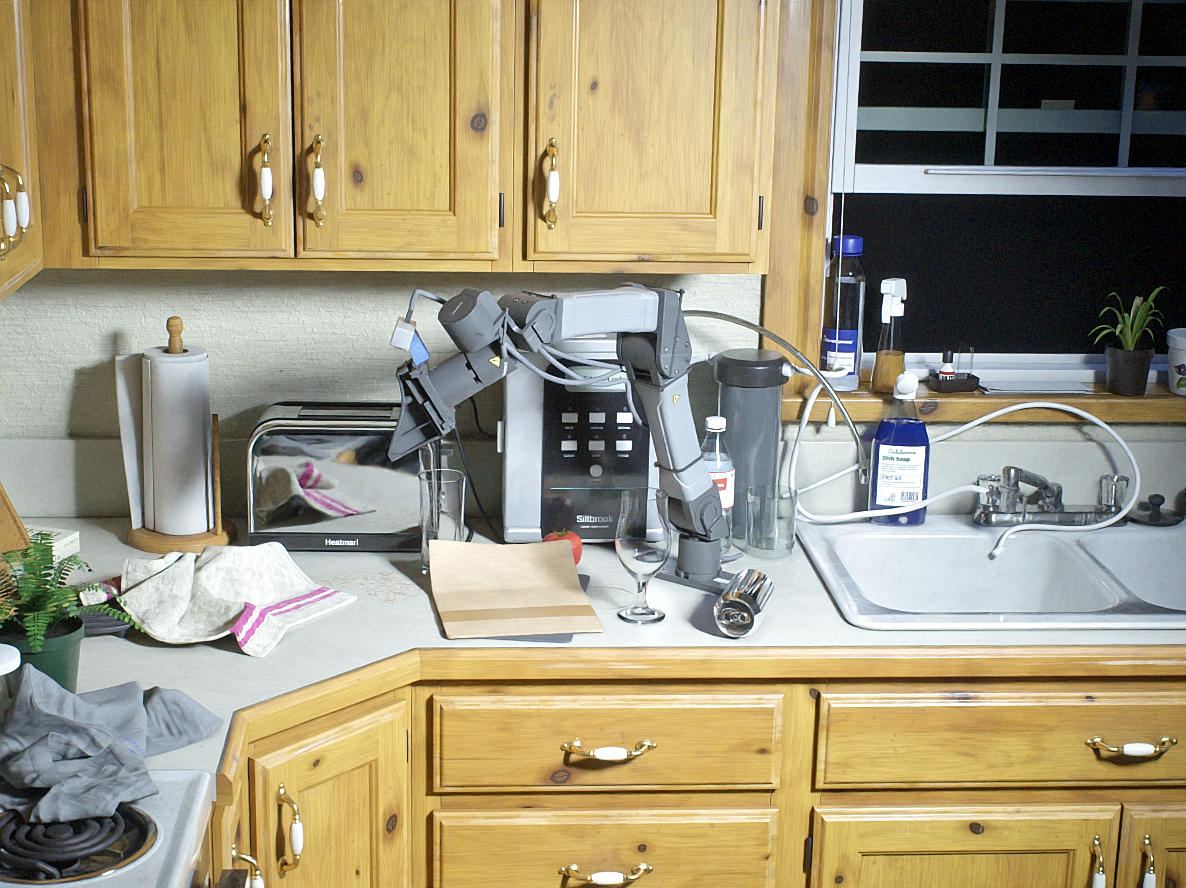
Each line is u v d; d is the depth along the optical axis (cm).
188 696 230.3
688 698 261.3
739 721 261.9
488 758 261.0
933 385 318.0
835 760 264.4
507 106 270.5
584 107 270.0
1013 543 310.1
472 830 263.5
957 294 327.0
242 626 254.2
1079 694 265.0
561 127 269.7
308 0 263.1
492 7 265.2
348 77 266.9
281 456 291.5
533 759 261.4
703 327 312.1
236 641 258.5
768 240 277.7
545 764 261.7
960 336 328.9
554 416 294.7
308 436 290.8
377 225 271.5
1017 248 325.6
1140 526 314.3
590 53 268.2
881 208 322.3
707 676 259.5
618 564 293.6
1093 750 266.5
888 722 263.4
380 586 281.5
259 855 241.5
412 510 294.3
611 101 270.0
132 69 264.6
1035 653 262.1
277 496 293.1
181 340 293.9
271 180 266.0
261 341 308.0
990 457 319.0
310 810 247.4
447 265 275.6
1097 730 265.7
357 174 270.4
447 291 307.9
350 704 247.9
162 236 270.0
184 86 265.8
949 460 318.6
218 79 265.8
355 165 270.0
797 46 299.6
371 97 267.8
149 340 306.8
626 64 268.9
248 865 242.2
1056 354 330.5
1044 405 312.5
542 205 272.3
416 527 295.0
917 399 313.0
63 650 233.9
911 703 263.1
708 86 270.4
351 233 271.6
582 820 264.5
